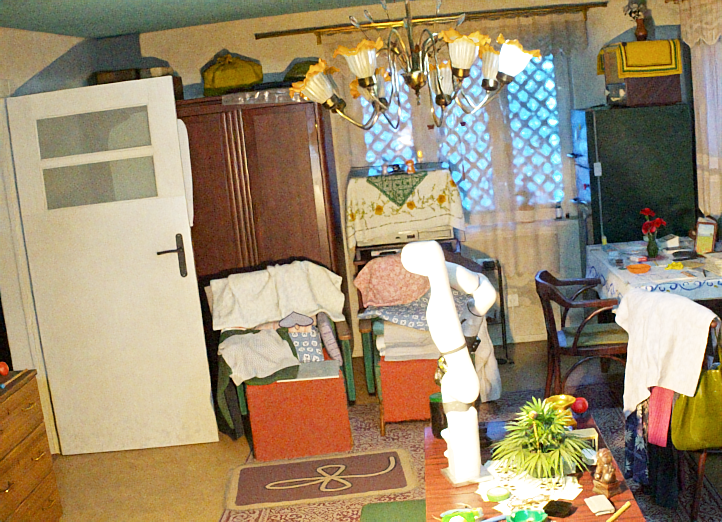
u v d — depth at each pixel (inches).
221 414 197.29
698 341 136.81
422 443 193.32
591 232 232.20
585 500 104.00
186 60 252.65
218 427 216.32
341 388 191.38
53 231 196.55
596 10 243.99
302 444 192.56
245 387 191.18
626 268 192.73
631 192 227.36
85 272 198.37
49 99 191.79
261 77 243.64
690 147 224.47
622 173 226.66
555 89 253.48
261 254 236.21
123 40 252.49
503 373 234.79
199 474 188.64
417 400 196.98
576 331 193.98
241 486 179.50
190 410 204.59
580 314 259.11
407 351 200.12
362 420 211.07
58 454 206.34
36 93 209.78
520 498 107.93
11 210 197.00
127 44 252.69
